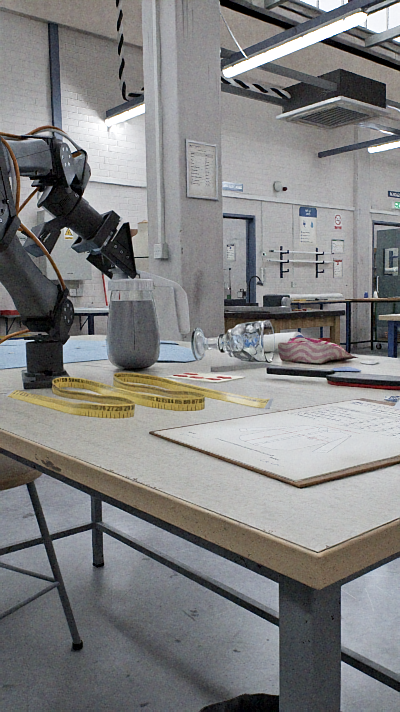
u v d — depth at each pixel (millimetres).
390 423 658
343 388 925
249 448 564
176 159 3649
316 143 9864
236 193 8808
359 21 4706
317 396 860
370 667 1376
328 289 10286
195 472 506
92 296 7501
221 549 460
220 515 410
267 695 978
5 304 6825
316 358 1227
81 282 7395
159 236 3790
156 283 1184
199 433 628
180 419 720
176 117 3618
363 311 10781
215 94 3774
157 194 3772
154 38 3674
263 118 9099
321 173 9987
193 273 3757
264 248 9286
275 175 9332
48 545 1723
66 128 7145
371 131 10738
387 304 12326
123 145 7636
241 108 8815
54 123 6995
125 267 1154
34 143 979
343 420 678
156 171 3807
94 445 603
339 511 411
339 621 412
